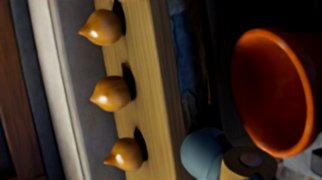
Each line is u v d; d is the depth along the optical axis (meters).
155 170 0.562
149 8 0.470
